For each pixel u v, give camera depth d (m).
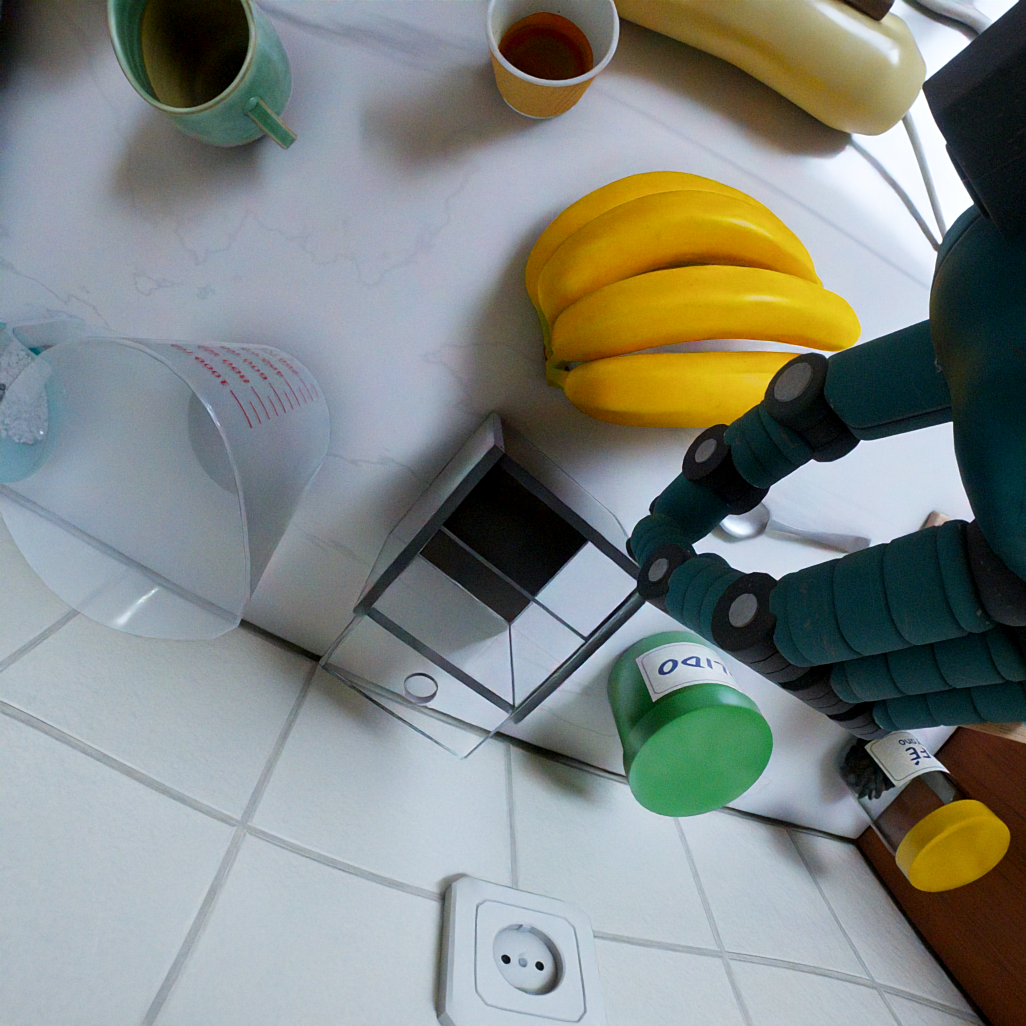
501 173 0.281
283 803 0.254
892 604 0.078
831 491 0.346
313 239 0.288
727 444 0.156
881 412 0.117
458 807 0.314
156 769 0.228
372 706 0.361
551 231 0.270
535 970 0.224
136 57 0.207
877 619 0.080
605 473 0.337
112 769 0.214
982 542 0.067
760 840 0.413
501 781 0.354
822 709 0.113
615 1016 0.219
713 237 0.232
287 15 0.246
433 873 0.260
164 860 0.192
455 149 0.276
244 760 0.265
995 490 0.053
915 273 0.300
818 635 0.089
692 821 0.402
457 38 0.255
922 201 0.286
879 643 0.082
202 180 0.273
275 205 0.281
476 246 0.294
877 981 0.310
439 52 0.257
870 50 0.217
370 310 0.303
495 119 0.271
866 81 0.225
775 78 0.240
